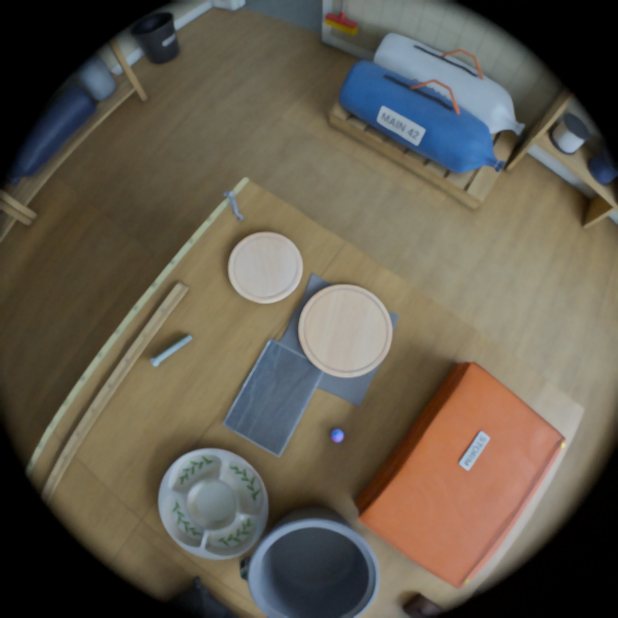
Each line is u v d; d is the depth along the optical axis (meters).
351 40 1.919
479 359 0.920
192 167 1.784
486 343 0.931
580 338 1.555
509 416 0.778
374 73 1.476
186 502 0.786
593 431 1.433
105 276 1.623
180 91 1.936
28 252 1.660
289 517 0.751
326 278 0.977
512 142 1.709
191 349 0.923
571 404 0.885
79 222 1.703
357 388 0.898
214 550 0.768
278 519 0.814
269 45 2.044
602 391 1.484
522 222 1.715
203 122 1.866
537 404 0.887
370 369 0.890
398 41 1.544
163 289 0.966
